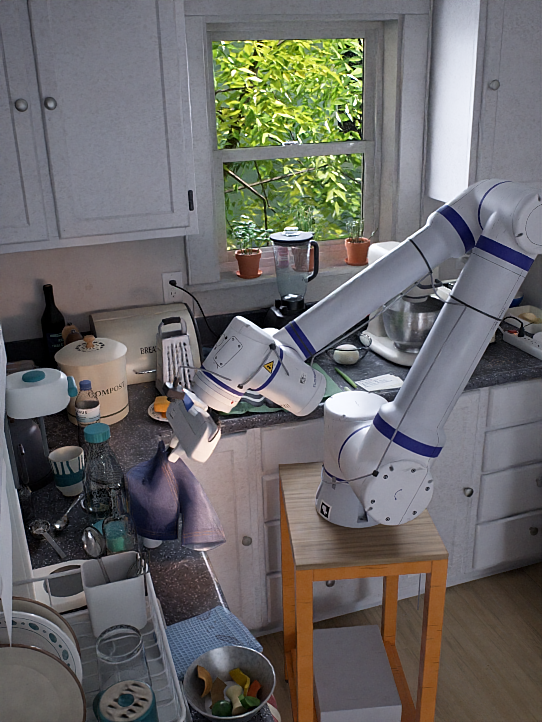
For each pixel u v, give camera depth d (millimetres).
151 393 2195
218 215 2549
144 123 1959
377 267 1525
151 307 2420
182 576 1401
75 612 1288
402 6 2359
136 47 1885
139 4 1850
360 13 2325
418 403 1476
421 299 2292
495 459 2400
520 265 1395
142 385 2253
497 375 2251
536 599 2608
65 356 1942
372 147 2638
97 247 2349
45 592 1333
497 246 1392
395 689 1943
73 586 1357
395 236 2667
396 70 2450
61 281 2351
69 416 2020
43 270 2321
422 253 1509
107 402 1976
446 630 2482
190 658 1176
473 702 2195
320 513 1782
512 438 2391
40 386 1172
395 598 2183
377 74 2538
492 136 2296
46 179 1945
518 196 1368
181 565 1432
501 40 2192
